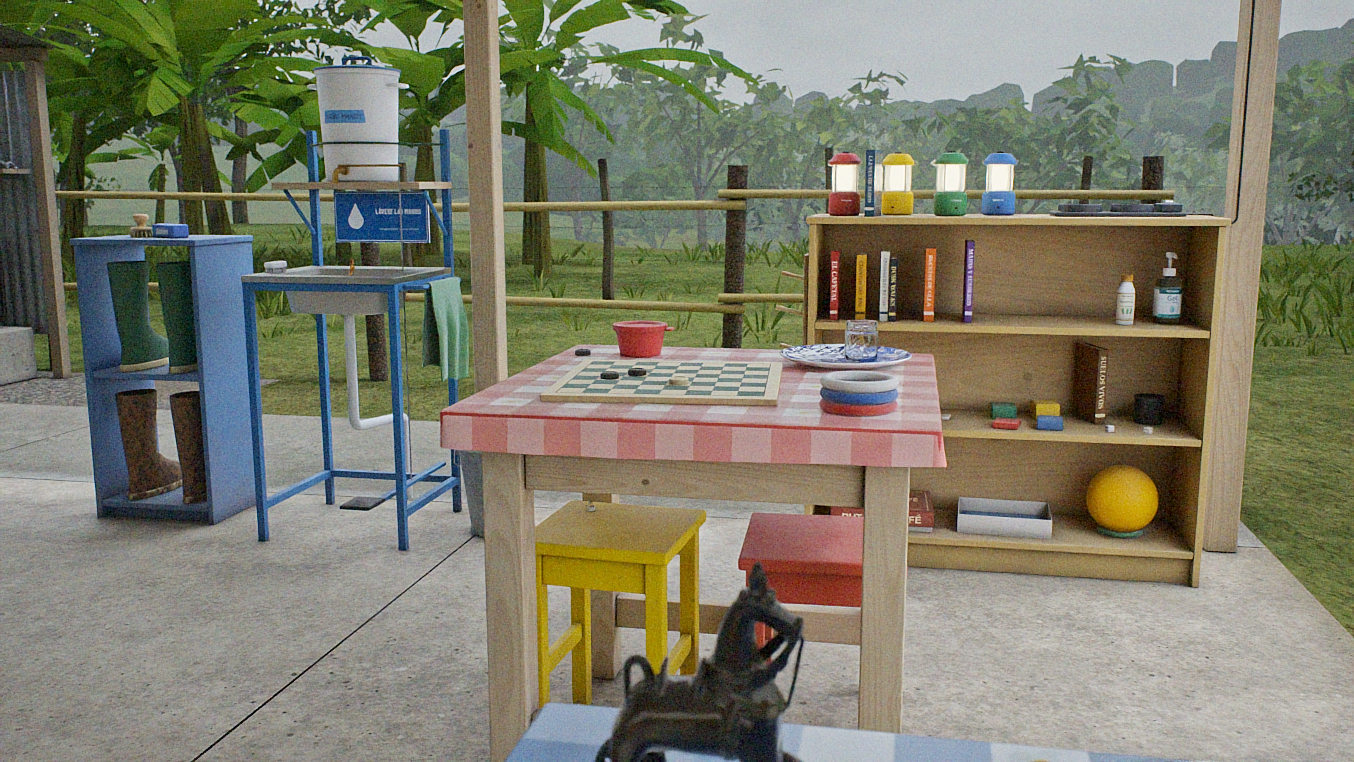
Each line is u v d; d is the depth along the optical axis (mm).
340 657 2754
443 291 3593
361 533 3732
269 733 2373
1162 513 3520
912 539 3357
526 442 1853
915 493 3585
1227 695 2541
